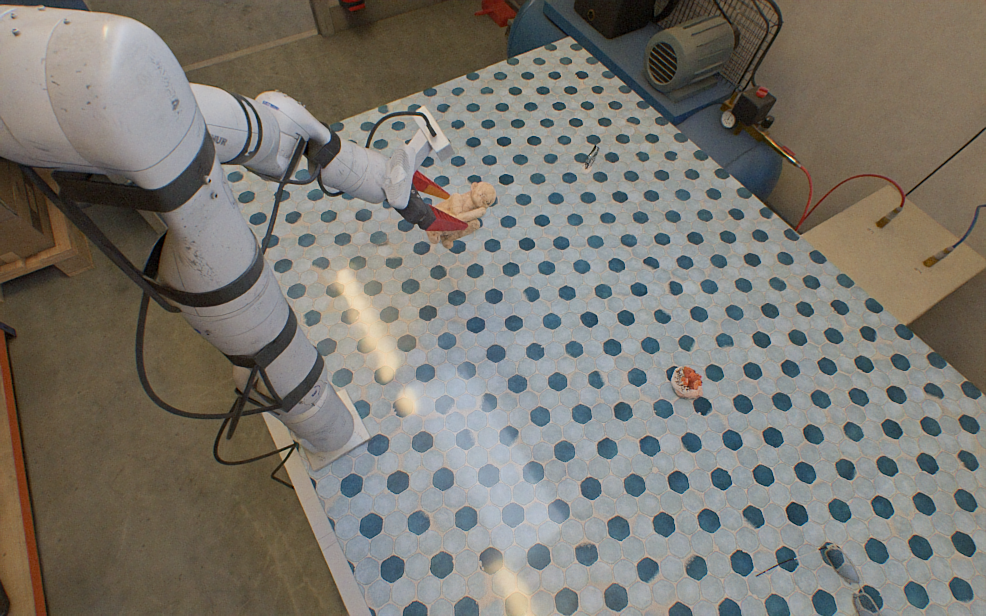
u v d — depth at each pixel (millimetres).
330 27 2911
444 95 1397
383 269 1098
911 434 959
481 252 1132
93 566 1549
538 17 2189
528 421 941
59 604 1496
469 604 789
